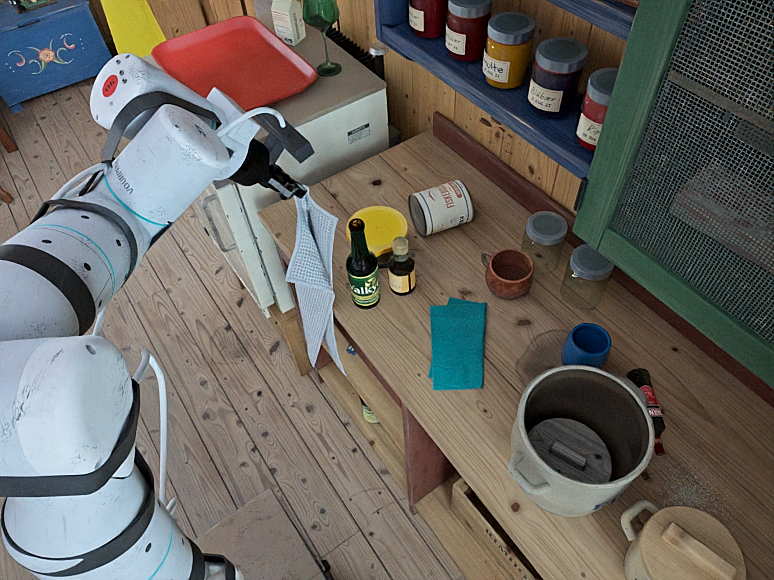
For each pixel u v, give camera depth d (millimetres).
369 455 1879
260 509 1095
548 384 902
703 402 1025
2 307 448
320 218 1026
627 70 556
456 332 1135
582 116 907
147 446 1929
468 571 1562
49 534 415
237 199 1390
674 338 1110
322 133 1411
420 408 1040
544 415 994
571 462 923
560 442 961
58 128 3069
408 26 1218
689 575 739
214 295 2319
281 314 1802
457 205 1243
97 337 408
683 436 988
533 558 879
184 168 667
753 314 640
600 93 857
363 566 1672
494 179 1388
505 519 915
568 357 1023
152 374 2102
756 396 1028
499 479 955
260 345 2161
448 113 1456
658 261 655
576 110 1013
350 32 1674
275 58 1510
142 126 701
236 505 1796
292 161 1412
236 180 874
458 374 1077
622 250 686
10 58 2989
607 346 996
